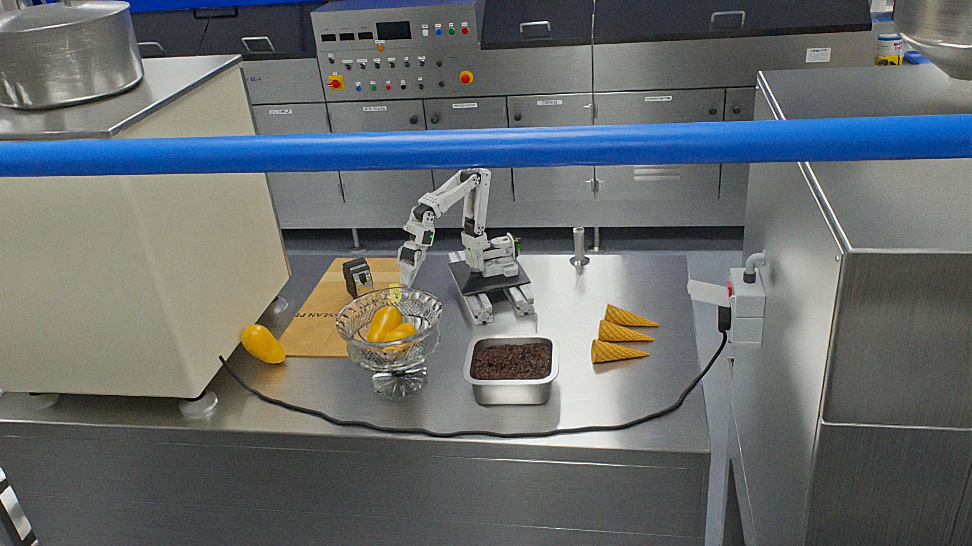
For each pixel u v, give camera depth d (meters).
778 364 1.213
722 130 0.403
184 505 1.576
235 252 1.588
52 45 1.275
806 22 3.124
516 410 1.431
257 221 1.680
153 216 1.316
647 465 1.331
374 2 3.501
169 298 1.363
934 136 0.384
